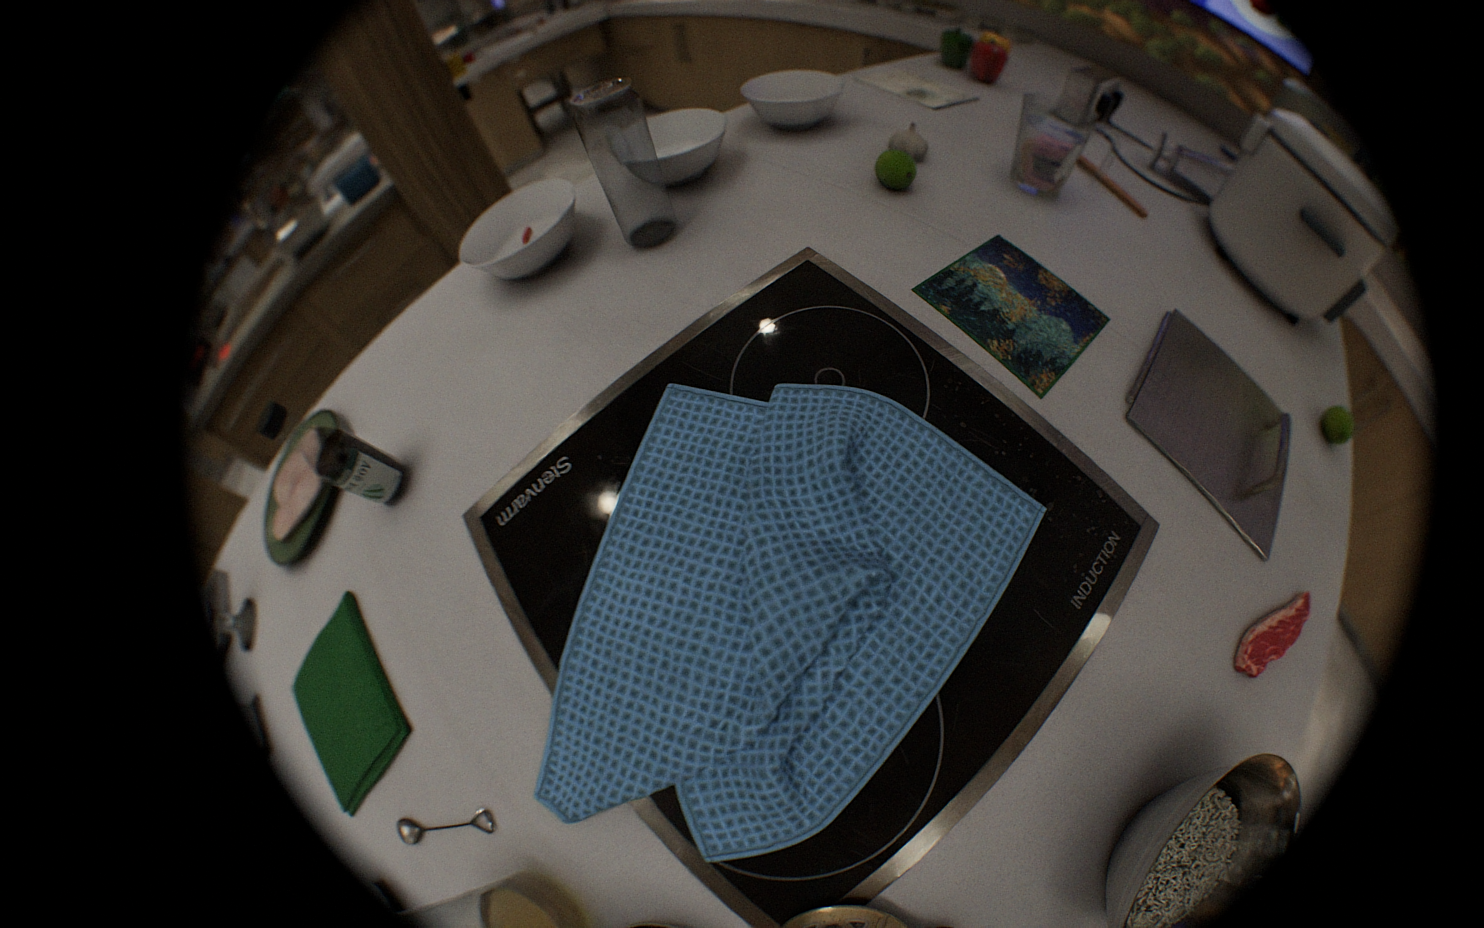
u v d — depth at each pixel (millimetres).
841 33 1169
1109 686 211
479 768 190
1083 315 349
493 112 1889
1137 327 345
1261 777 120
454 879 140
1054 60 833
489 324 370
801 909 157
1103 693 210
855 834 181
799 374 321
